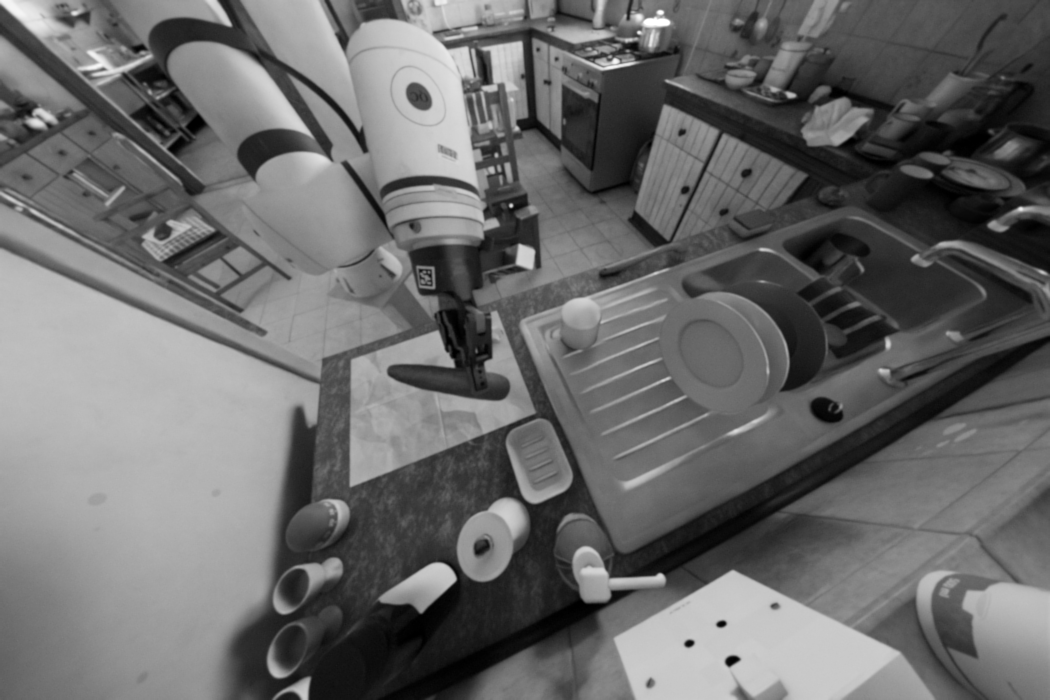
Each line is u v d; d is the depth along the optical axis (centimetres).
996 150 76.2
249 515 38.6
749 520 35.2
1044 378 33.7
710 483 38.9
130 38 384.2
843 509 28.6
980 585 14.3
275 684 33.5
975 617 13.4
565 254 200.7
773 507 35.8
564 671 23.6
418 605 25.2
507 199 151.4
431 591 28.1
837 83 116.9
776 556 26.2
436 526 38.4
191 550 31.1
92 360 28.8
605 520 37.2
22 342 24.5
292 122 27.0
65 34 309.1
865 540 22.5
